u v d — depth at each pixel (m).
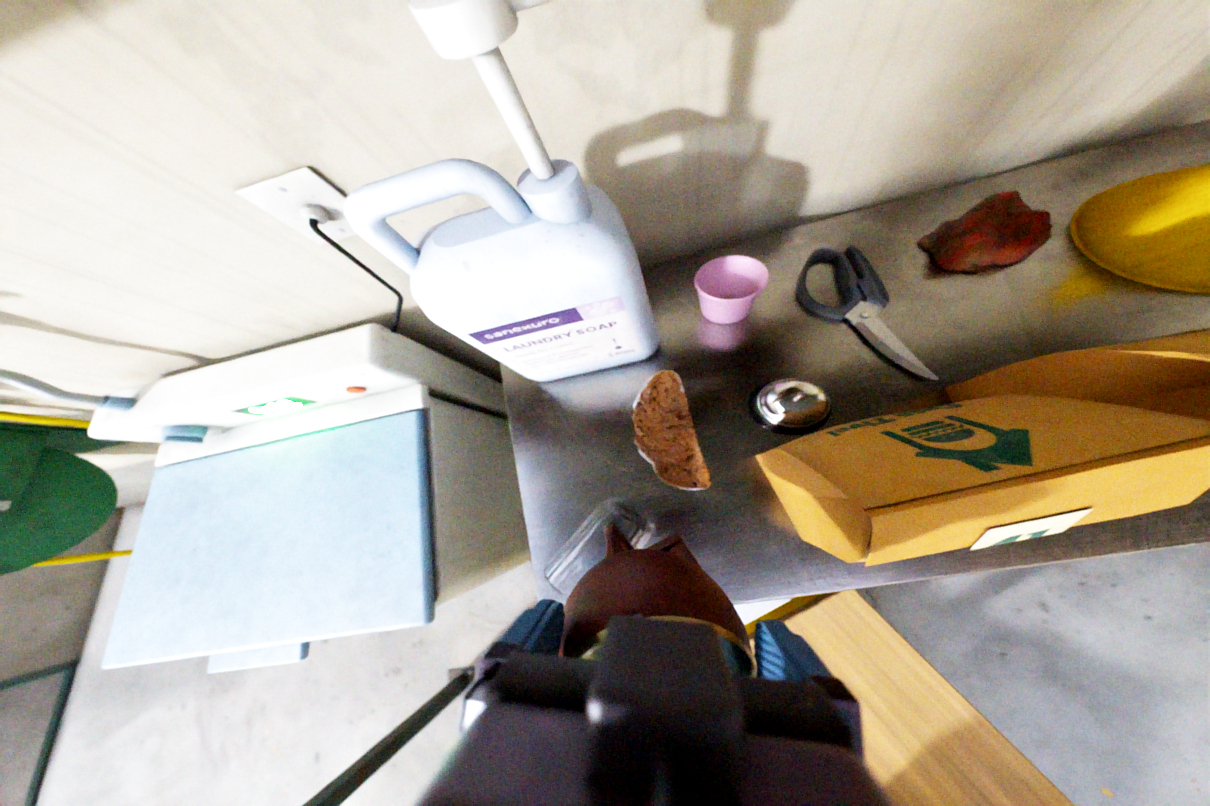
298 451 0.524
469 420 0.617
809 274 0.441
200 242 0.360
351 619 0.417
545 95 0.284
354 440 0.511
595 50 0.261
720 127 0.336
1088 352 0.233
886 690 0.329
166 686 1.268
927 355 0.378
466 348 0.685
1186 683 0.795
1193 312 0.343
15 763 1.196
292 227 0.356
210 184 0.307
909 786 0.304
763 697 0.096
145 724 1.233
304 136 0.283
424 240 0.265
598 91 0.288
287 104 0.261
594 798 0.066
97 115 0.248
